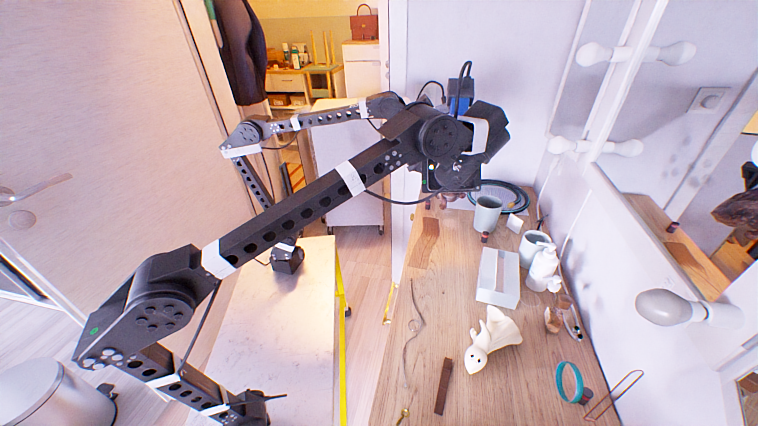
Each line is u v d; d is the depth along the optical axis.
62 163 0.831
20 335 1.614
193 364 1.385
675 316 0.330
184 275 0.343
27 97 0.748
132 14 0.966
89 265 0.923
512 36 0.961
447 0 0.943
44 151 0.791
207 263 0.345
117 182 0.976
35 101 0.763
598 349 0.649
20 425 0.961
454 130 0.371
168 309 0.328
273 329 0.931
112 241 0.981
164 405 1.298
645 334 0.515
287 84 3.020
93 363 0.329
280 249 1.055
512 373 0.625
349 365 1.408
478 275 0.848
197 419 0.734
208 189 1.360
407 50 1.053
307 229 2.275
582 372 0.621
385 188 2.620
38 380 1.037
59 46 0.797
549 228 1.011
